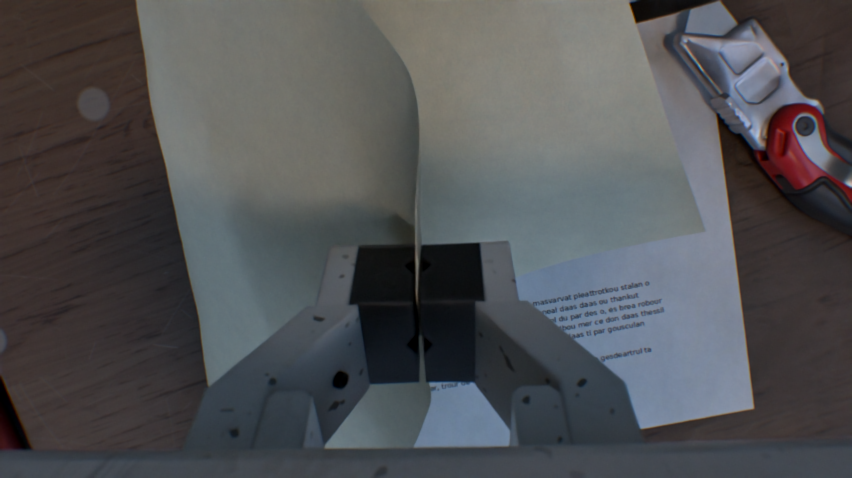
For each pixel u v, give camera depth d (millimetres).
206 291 195
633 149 183
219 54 148
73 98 244
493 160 194
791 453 56
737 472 54
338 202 134
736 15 237
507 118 180
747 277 249
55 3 240
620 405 70
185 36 155
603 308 250
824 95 240
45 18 241
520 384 83
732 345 251
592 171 193
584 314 251
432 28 170
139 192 248
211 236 180
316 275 151
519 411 70
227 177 165
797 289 249
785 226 246
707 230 246
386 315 90
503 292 89
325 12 116
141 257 251
